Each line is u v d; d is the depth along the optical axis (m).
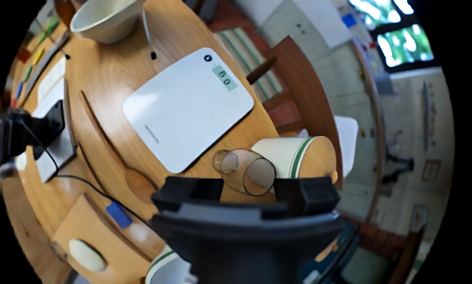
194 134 0.227
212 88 0.236
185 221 0.053
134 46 0.189
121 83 0.189
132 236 0.197
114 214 0.179
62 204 0.123
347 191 1.146
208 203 0.063
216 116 0.240
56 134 0.111
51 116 0.099
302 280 0.630
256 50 1.156
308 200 0.060
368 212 0.692
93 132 0.172
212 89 0.236
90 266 0.100
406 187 0.534
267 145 0.235
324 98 0.216
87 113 0.156
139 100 0.192
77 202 0.137
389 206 0.695
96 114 0.173
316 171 0.145
